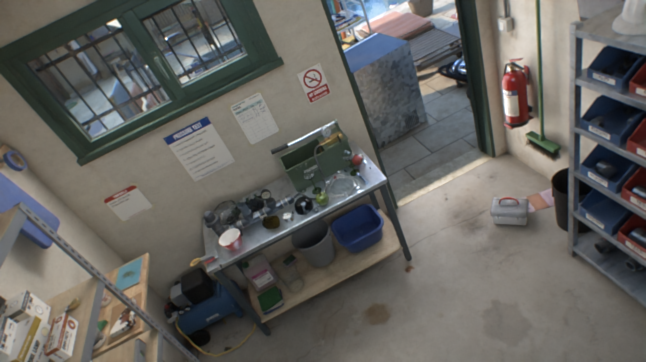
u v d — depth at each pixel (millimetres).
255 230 2527
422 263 2884
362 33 5854
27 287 1896
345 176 2596
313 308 2936
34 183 2327
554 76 2450
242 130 2622
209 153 2626
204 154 2620
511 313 2391
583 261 2468
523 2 2392
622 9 1637
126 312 2137
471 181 3310
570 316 2260
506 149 3404
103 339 2069
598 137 1829
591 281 2361
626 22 1519
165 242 2880
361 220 3132
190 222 2857
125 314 2128
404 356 2431
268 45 2381
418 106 4045
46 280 2036
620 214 2157
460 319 2477
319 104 2690
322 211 2430
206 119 2506
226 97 2481
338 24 4892
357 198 2500
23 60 2077
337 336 2695
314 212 2450
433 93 4538
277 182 2840
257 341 2898
